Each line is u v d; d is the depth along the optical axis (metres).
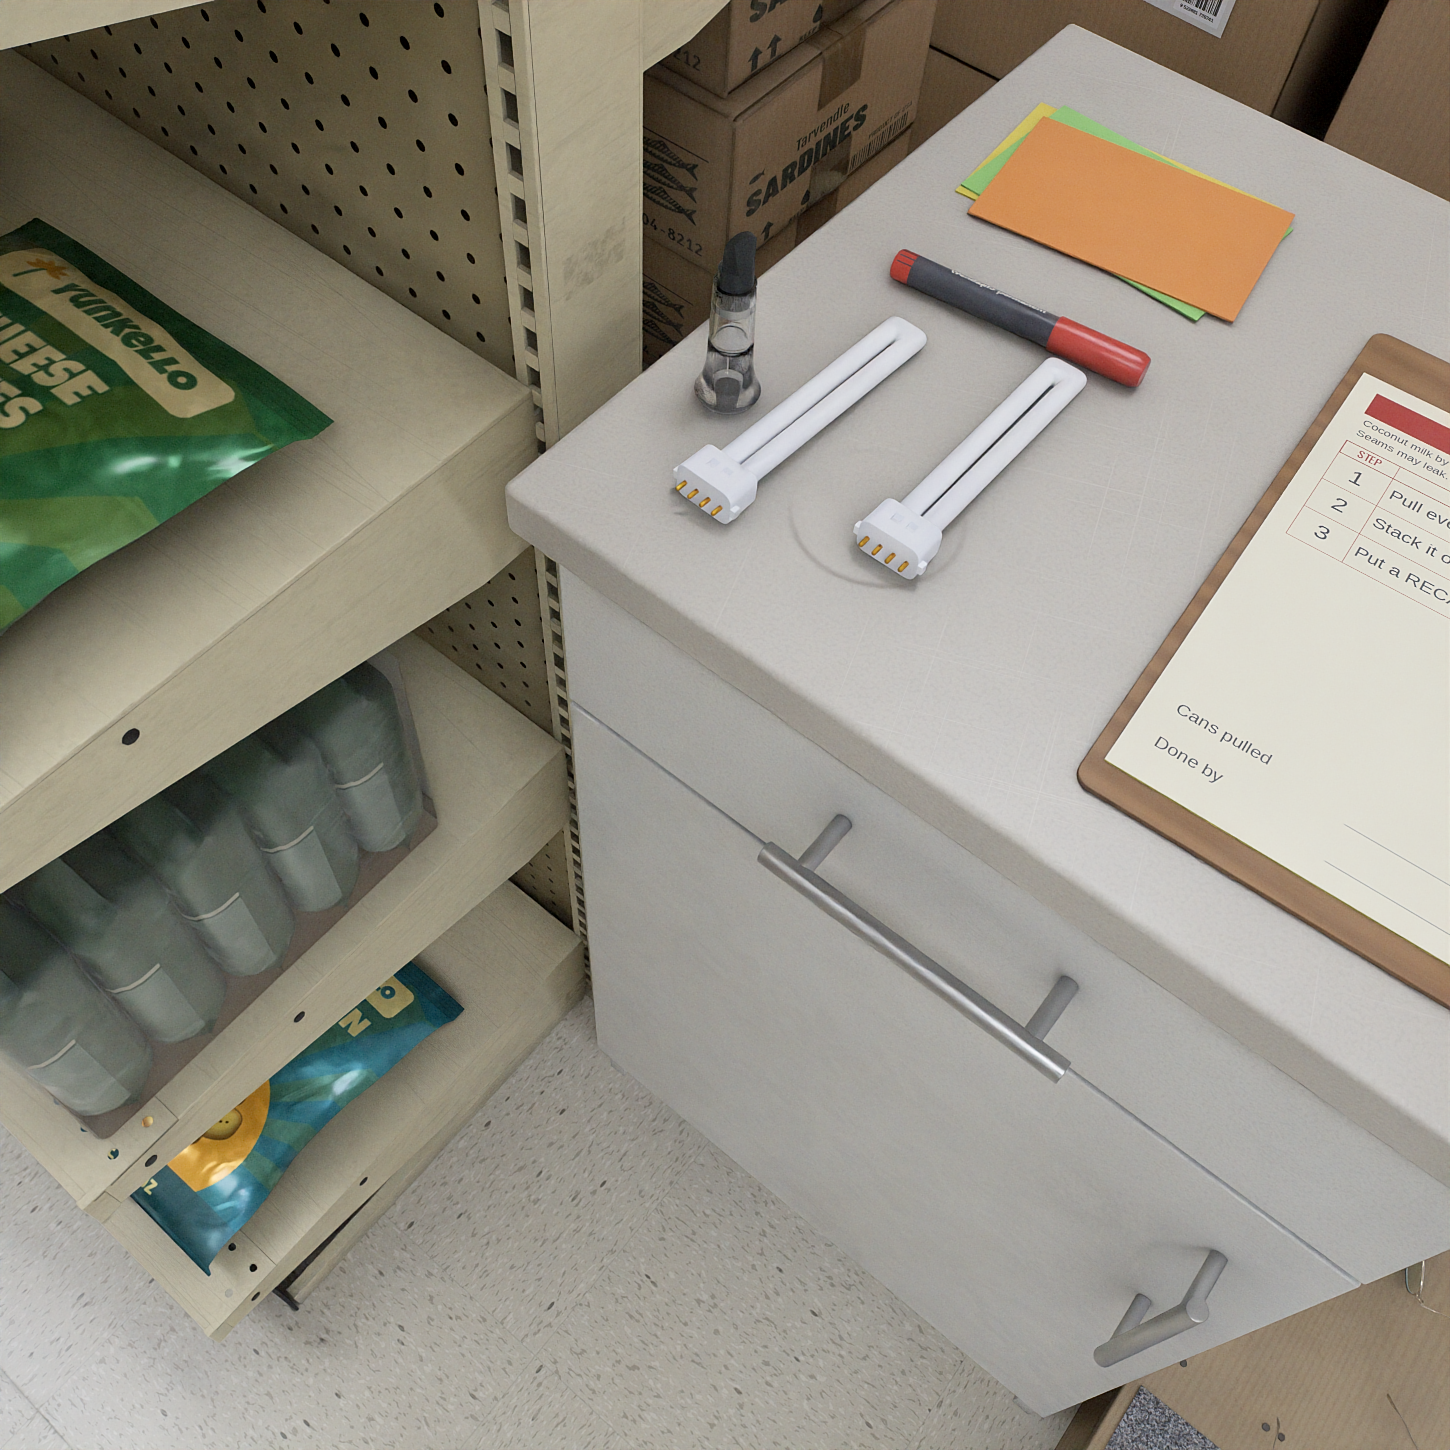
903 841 0.647
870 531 0.604
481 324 0.724
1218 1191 0.675
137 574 0.634
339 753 0.816
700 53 0.838
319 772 0.804
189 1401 1.222
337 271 0.748
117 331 0.632
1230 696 0.580
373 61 0.634
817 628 0.593
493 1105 1.373
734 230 0.917
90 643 0.613
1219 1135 0.638
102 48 0.792
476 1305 1.275
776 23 0.845
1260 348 0.700
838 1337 1.277
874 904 0.712
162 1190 1.116
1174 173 0.766
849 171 1.006
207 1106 0.877
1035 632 0.598
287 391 0.646
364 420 0.692
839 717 0.571
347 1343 1.253
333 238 0.765
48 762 0.581
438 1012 1.226
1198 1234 0.723
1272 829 0.547
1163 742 0.566
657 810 0.818
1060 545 0.625
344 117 0.679
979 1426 1.244
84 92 0.843
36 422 0.588
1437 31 0.878
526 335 0.683
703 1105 1.196
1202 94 0.813
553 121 0.580
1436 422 0.672
